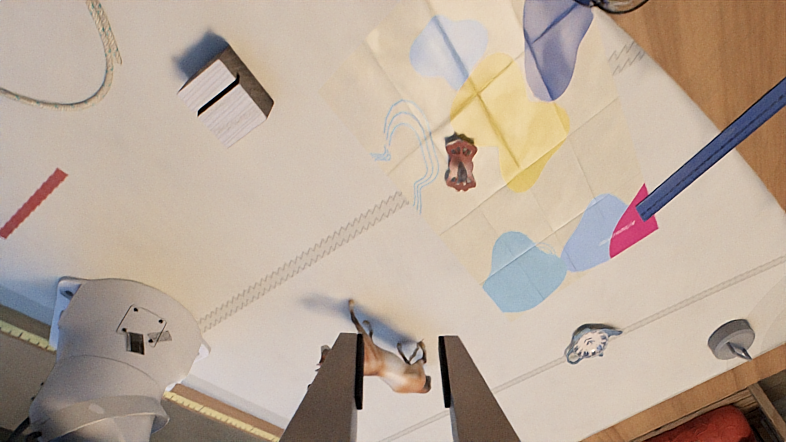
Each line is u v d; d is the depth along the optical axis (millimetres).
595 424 1124
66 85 418
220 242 566
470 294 710
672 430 2554
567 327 814
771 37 494
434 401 922
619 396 1038
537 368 896
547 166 564
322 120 479
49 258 543
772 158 614
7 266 542
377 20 421
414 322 736
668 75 505
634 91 512
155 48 408
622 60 485
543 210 613
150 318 585
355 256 618
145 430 537
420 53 447
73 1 375
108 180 487
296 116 471
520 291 723
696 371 1012
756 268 781
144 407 534
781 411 2716
